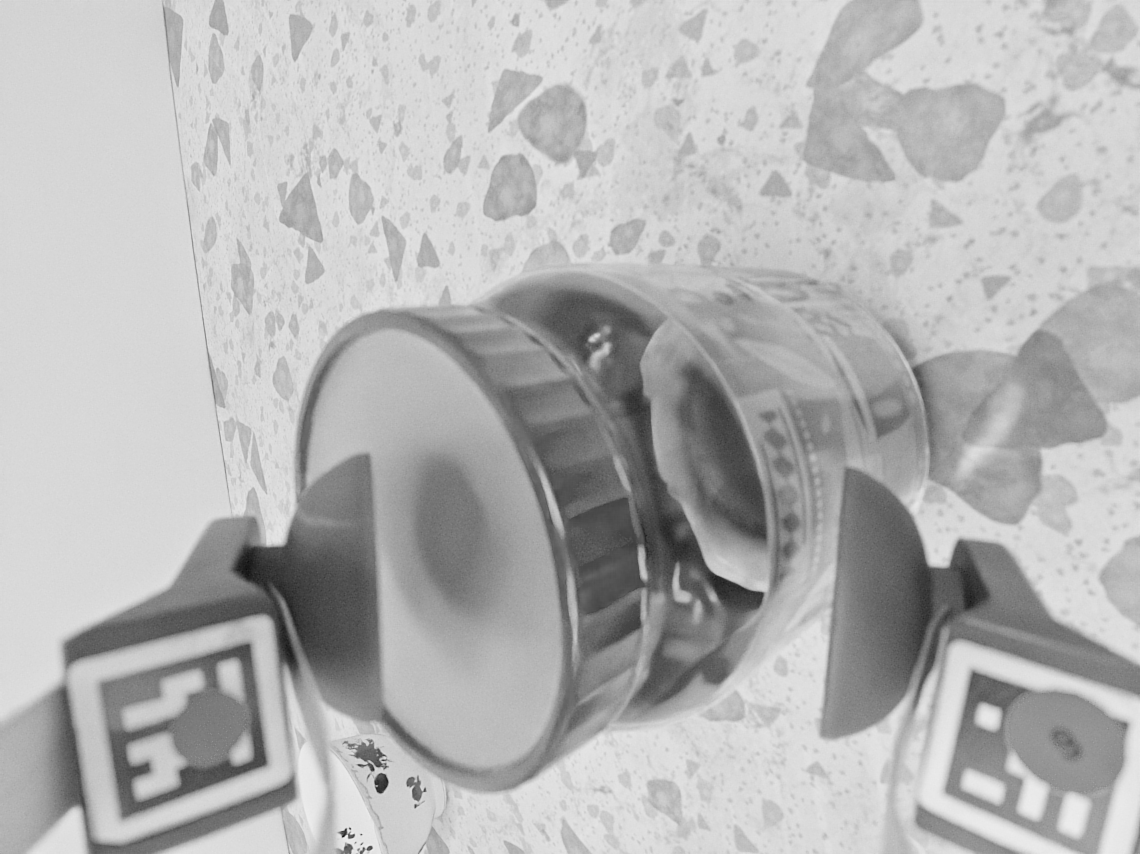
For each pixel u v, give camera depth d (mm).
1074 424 164
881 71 182
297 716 546
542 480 92
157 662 65
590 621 93
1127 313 154
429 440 113
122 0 515
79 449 501
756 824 247
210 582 74
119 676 63
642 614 102
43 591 484
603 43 244
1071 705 63
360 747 379
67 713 61
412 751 128
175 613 67
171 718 66
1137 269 151
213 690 68
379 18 335
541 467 92
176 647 66
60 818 61
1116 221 152
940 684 71
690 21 219
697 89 221
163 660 66
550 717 98
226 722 68
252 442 526
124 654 64
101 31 505
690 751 264
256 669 71
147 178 531
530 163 278
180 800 66
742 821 251
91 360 506
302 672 72
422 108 322
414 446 117
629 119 241
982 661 69
